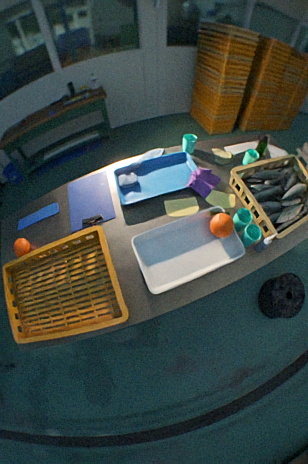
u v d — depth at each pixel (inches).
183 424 47.04
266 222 28.97
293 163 37.22
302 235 32.72
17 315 26.69
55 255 30.66
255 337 55.65
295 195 32.85
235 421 42.64
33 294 28.21
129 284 29.64
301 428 35.22
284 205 33.48
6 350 49.87
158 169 37.24
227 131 86.69
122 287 29.45
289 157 35.39
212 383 50.18
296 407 41.23
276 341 54.46
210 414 48.59
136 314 28.04
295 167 39.61
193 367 52.72
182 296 29.05
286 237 32.51
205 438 40.03
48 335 23.31
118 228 32.85
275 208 33.68
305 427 34.94
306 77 48.31
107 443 38.29
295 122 104.99
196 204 34.47
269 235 29.94
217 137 87.79
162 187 35.66
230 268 30.54
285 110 77.12
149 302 28.71
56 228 32.89
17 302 27.24
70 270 30.10
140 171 37.06
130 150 83.23
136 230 32.73
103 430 41.01
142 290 29.34
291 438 33.68
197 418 48.09
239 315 58.73
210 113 75.25
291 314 48.86
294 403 42.35
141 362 53.38
